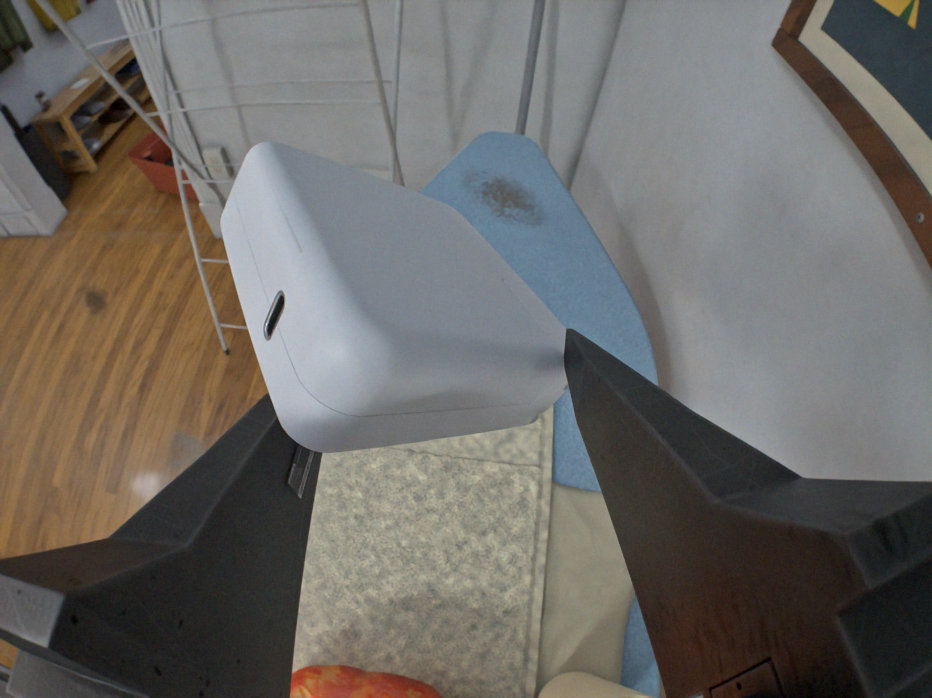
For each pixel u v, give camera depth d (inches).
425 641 12.31
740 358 14.78
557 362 4.01
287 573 2.93
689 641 2.24
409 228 4.10
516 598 13.16
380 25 35.05
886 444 7.46
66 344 52.71
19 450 43.67
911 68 5.73
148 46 33.89
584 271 20.09
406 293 3.04
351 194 3.88
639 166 27.47
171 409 49.96
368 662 11.80
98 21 65.35
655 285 23.82
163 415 49.44
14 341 51.83
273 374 2.86
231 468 2.48
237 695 2.01
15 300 55.72
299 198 3.16
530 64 32.76
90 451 45.67
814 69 9.06
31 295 56.49
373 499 14.44
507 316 3.89
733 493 1.99
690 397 18.41
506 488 14.96
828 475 9.34
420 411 3.11
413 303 2.99
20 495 40.69
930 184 5.96
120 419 48.39
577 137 44.96
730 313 15.77
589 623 12.94
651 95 25.15
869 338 8.45
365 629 12.33
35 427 45.77
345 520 14.01
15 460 42.84
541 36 34.95
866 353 8.53
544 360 3.83
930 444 6.10
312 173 3.71
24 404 47.08
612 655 12.39
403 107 43.74
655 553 2.65
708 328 17.47
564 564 13.93
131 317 55.95
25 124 56.72
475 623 12.69
